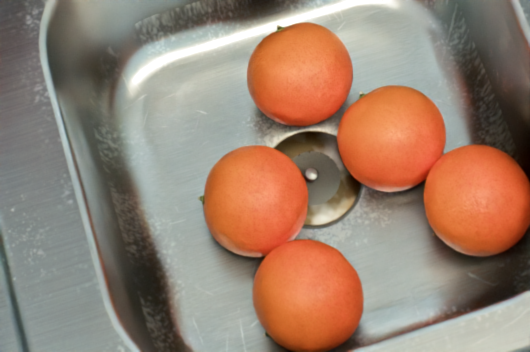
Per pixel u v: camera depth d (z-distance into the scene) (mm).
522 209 1033
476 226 1025
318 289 1007
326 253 1028
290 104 1083
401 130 1054
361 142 1061
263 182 1041
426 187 1054
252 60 1102
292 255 1023
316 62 1079
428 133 1061
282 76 1078
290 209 1046
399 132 1053
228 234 1047
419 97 1076
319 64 1080
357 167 1070
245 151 1062
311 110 1086
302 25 1103
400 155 1054
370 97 1078
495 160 1040
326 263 1019
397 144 1053
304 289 1006
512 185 1032
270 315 1016
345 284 1018
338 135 1086
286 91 1079
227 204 1042
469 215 1024
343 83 1092
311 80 1077
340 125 1085
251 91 1104
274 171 1048
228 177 1047
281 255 1028
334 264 1022
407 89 1082
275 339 1026
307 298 1005
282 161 1060
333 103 1092
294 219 1051
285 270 1016
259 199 1036
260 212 1036
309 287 1007
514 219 1029
